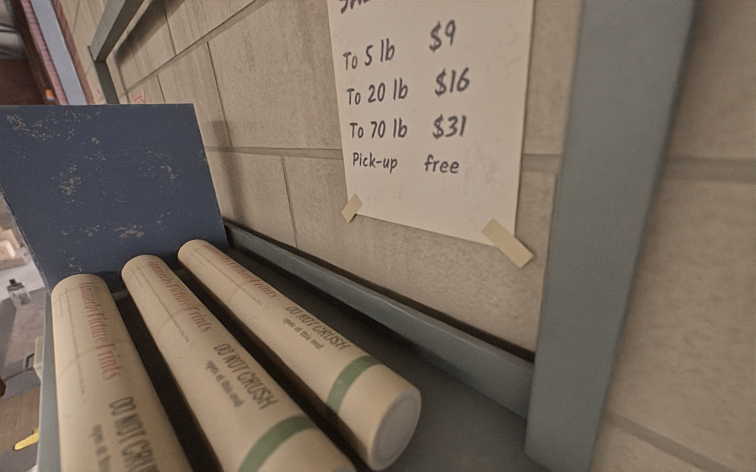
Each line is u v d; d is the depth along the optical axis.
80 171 0.446
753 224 0.162
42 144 0.414
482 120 0.244
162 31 0.699
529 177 0.235
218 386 0.232
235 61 0.501
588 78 0.138
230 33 0.486
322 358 0.253
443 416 0.256
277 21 0.394
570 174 0.153
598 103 0.138
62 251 0.446
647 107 0.127
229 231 0.639
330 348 0.260
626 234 0.144
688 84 0.164
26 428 0.893
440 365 0.302
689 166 0.174
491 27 0.220
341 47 0.327
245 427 0.199
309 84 0.386
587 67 0.137
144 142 0.495
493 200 0.257
